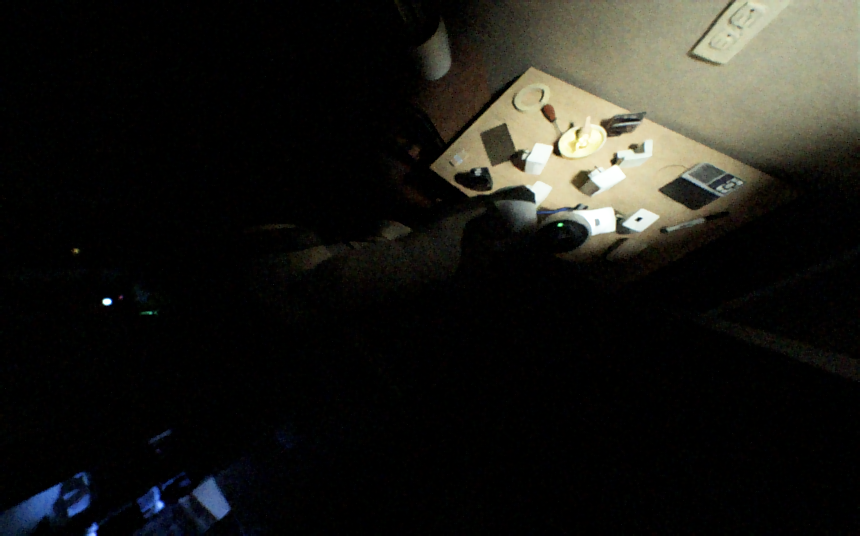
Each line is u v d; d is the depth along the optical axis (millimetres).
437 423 1775
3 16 1182
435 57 648
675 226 546
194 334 2041
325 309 239
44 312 1827
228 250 231
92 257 2110
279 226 249
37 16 1266
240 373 2317
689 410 1184
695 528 934
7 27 1198
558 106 640
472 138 740
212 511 3333
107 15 1377
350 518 1801
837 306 393
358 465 2132
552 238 319
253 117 2085
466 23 700
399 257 239
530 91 660
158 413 1763
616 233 605
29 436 1373
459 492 1426
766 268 615
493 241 415
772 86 381
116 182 2061
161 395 1852
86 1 1307
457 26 736
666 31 408
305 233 258
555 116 645
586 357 1353
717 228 529
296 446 1124
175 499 2504
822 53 319
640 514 1082
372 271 222
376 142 1851
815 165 438
